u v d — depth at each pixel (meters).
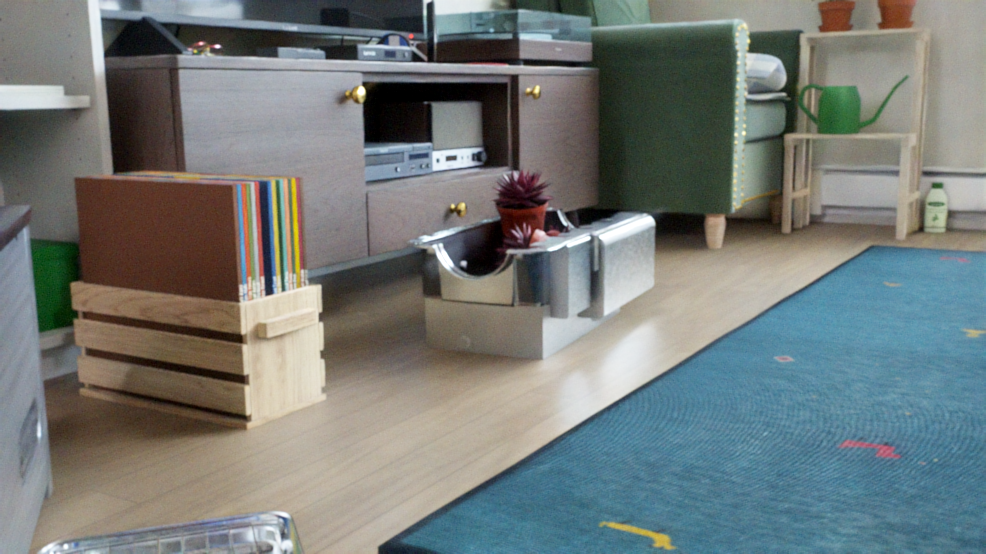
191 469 1.209
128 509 1.095
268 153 1.748
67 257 1.608
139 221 1.412
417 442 1.288
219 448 1.279
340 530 1.032
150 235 1.405
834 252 2.738
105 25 1.937
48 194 1.690
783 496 1.085
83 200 1.468
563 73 2.642
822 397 1.429
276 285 1.391
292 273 1.417
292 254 1.413
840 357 1.637
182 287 1.388
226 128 1.662
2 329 0.894
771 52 3.222
